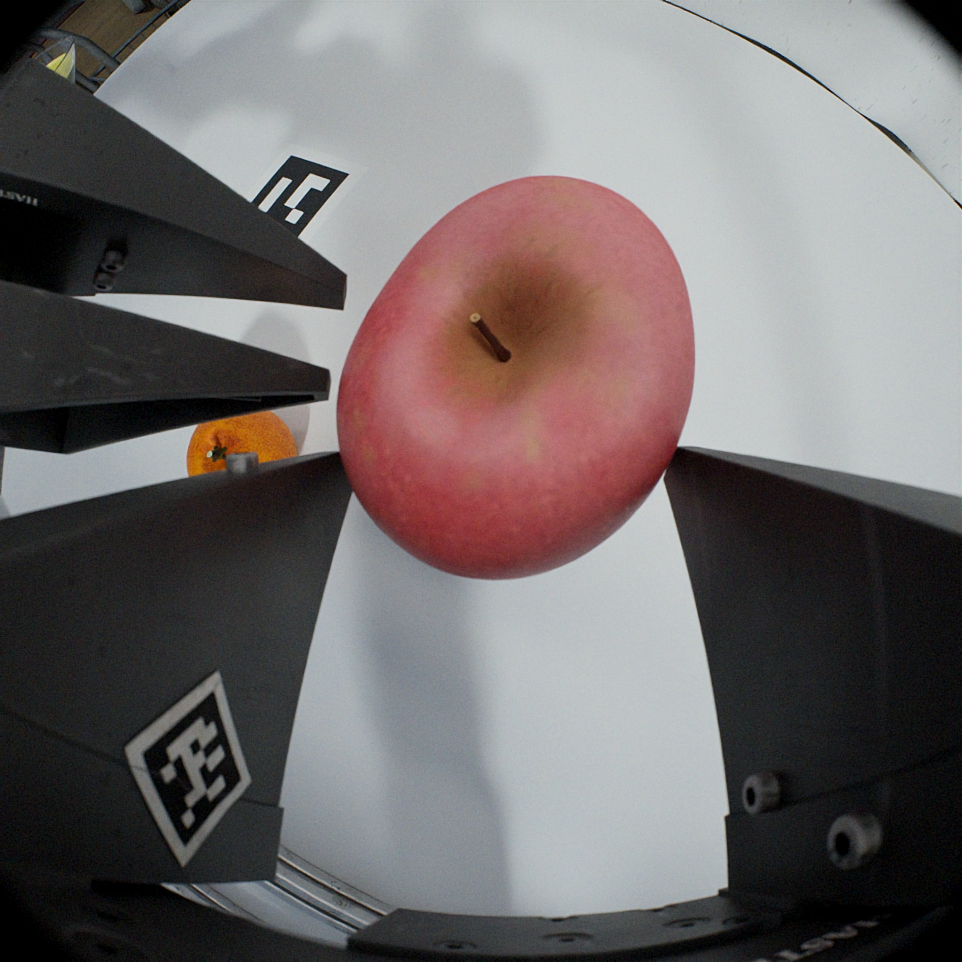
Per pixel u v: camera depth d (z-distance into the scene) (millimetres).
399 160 272
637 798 248
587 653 254
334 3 288
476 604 259
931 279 247
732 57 264
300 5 291
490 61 273
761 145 259
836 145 256
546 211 78
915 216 250
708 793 246
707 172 261
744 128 261
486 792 254
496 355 96
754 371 255
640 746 250
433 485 75
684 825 245
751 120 261
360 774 258
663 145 263
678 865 243
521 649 257
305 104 280
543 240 76
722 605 70
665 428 75
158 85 296
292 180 276
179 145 287
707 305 258
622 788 249
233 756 51
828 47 214
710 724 248
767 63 262
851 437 249
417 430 77
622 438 73
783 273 256
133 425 89
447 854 253
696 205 260
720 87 263
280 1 293
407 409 79
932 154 230
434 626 260
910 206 250
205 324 275
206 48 295
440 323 85
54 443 79
